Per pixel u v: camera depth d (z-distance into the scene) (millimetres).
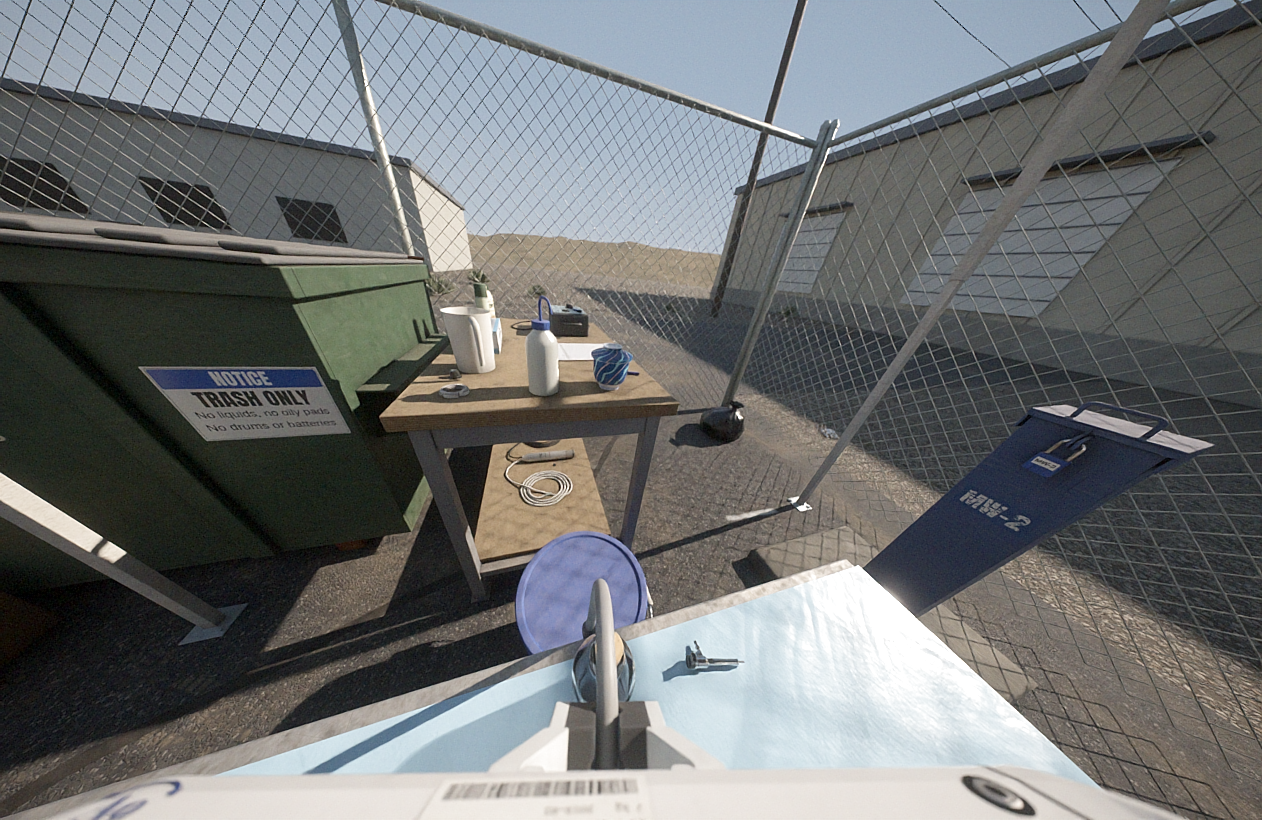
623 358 627
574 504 1080
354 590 879
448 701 181
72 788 529
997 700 211
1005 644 933
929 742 186
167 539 755
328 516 859
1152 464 464
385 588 893
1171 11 703
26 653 682
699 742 176
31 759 552
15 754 555
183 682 665
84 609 769
